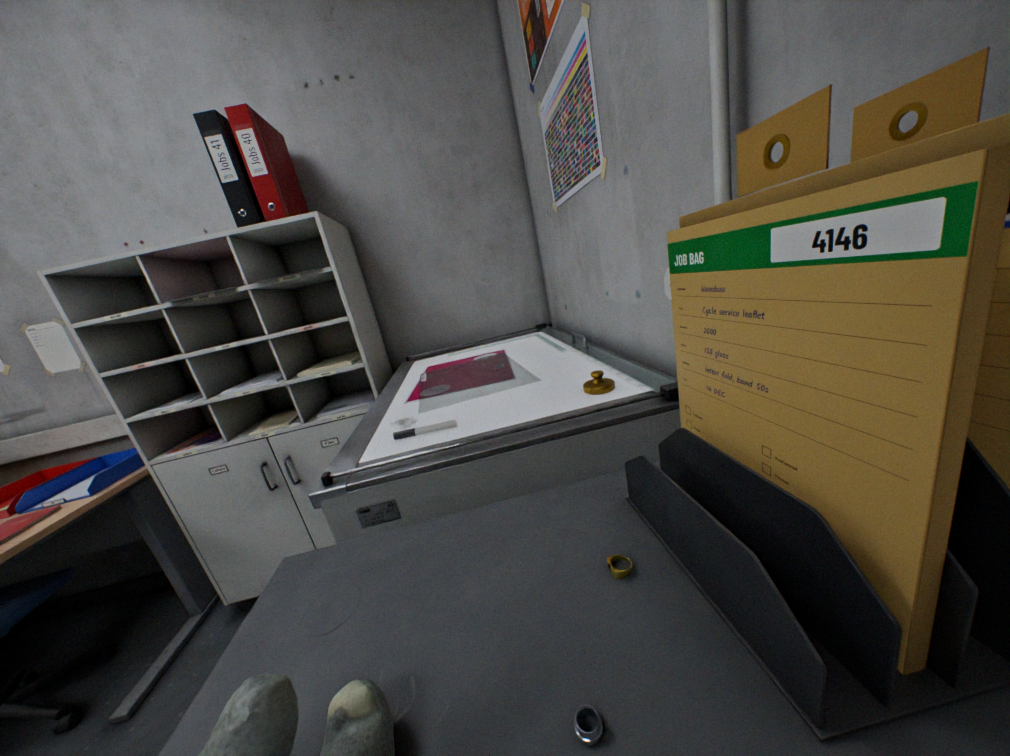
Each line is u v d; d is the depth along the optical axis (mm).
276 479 1416
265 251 1392
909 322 186
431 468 597
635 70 651
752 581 248
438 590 391
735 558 261
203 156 1411
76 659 1424
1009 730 206
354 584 427
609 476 522
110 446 1668
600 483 511
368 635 357
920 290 178
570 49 875
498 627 335
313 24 1340
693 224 348
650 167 676
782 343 264
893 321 193
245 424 1481
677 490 324
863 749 211
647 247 751
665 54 568
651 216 711
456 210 1562
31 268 1448
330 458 1417
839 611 238
